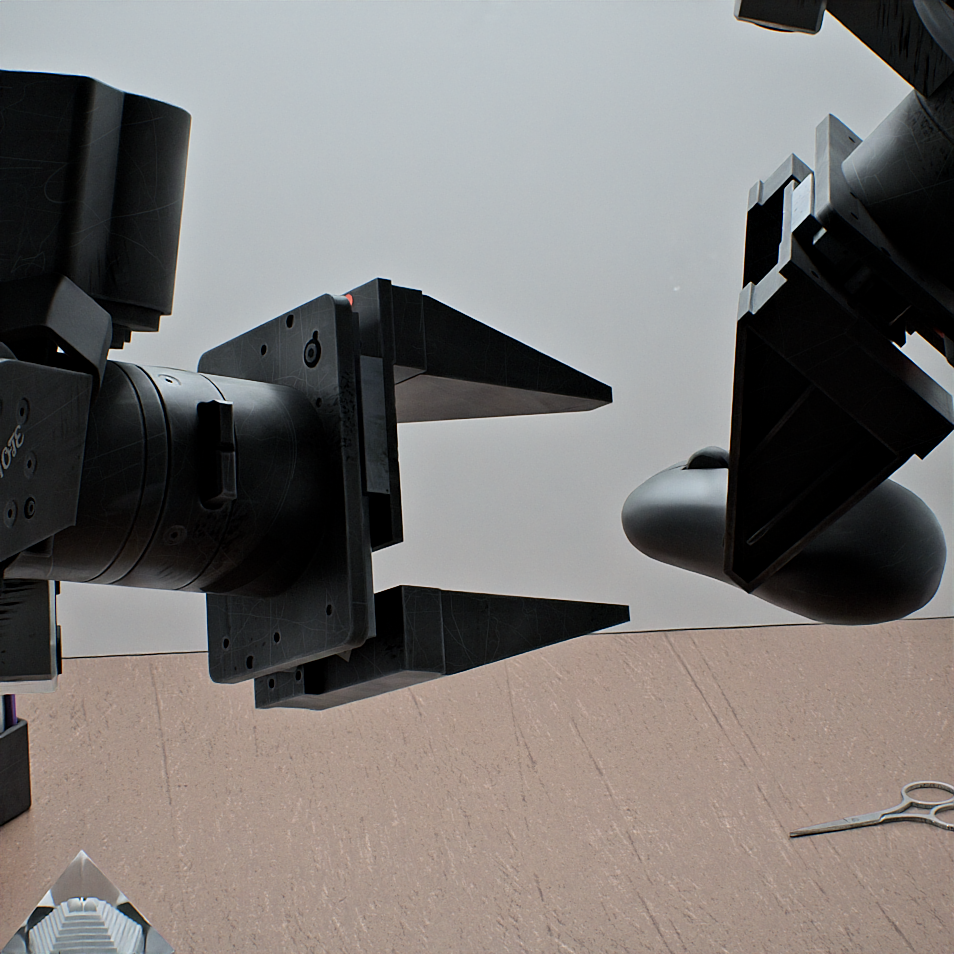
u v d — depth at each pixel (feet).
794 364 2.357
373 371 2.350
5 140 2.110
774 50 4.823
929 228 2.403
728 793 4.441
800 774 4.520
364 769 4.513
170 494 2.207
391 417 2.351
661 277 4.930
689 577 5.142
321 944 3.903
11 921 3.959
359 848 4.217
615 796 4.422
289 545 2.301
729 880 4.127
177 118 2.205
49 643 2.471
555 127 4.802
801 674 4.962
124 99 2.157
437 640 2.340
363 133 4.747
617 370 4.976
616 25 4.759
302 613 2.329
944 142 2.388
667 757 4.581
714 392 5.024
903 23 2.388
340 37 4.683
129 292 2.169
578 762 4.555
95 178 2.118
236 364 2.461
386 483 2.329
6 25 4.580
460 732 4.673
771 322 2.344
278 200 4.761
